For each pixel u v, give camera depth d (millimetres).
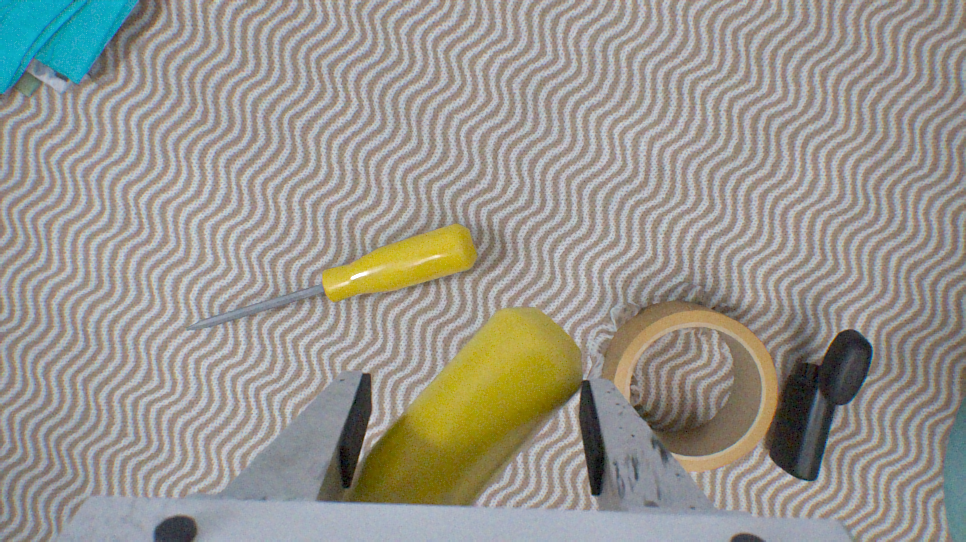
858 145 464
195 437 485
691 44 460
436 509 120
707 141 464
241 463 486
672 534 117
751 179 466
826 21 458
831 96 462
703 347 475
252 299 477
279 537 114
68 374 483
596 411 182
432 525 117
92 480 489
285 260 475
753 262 470
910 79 460
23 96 469
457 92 465
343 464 170
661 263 471
